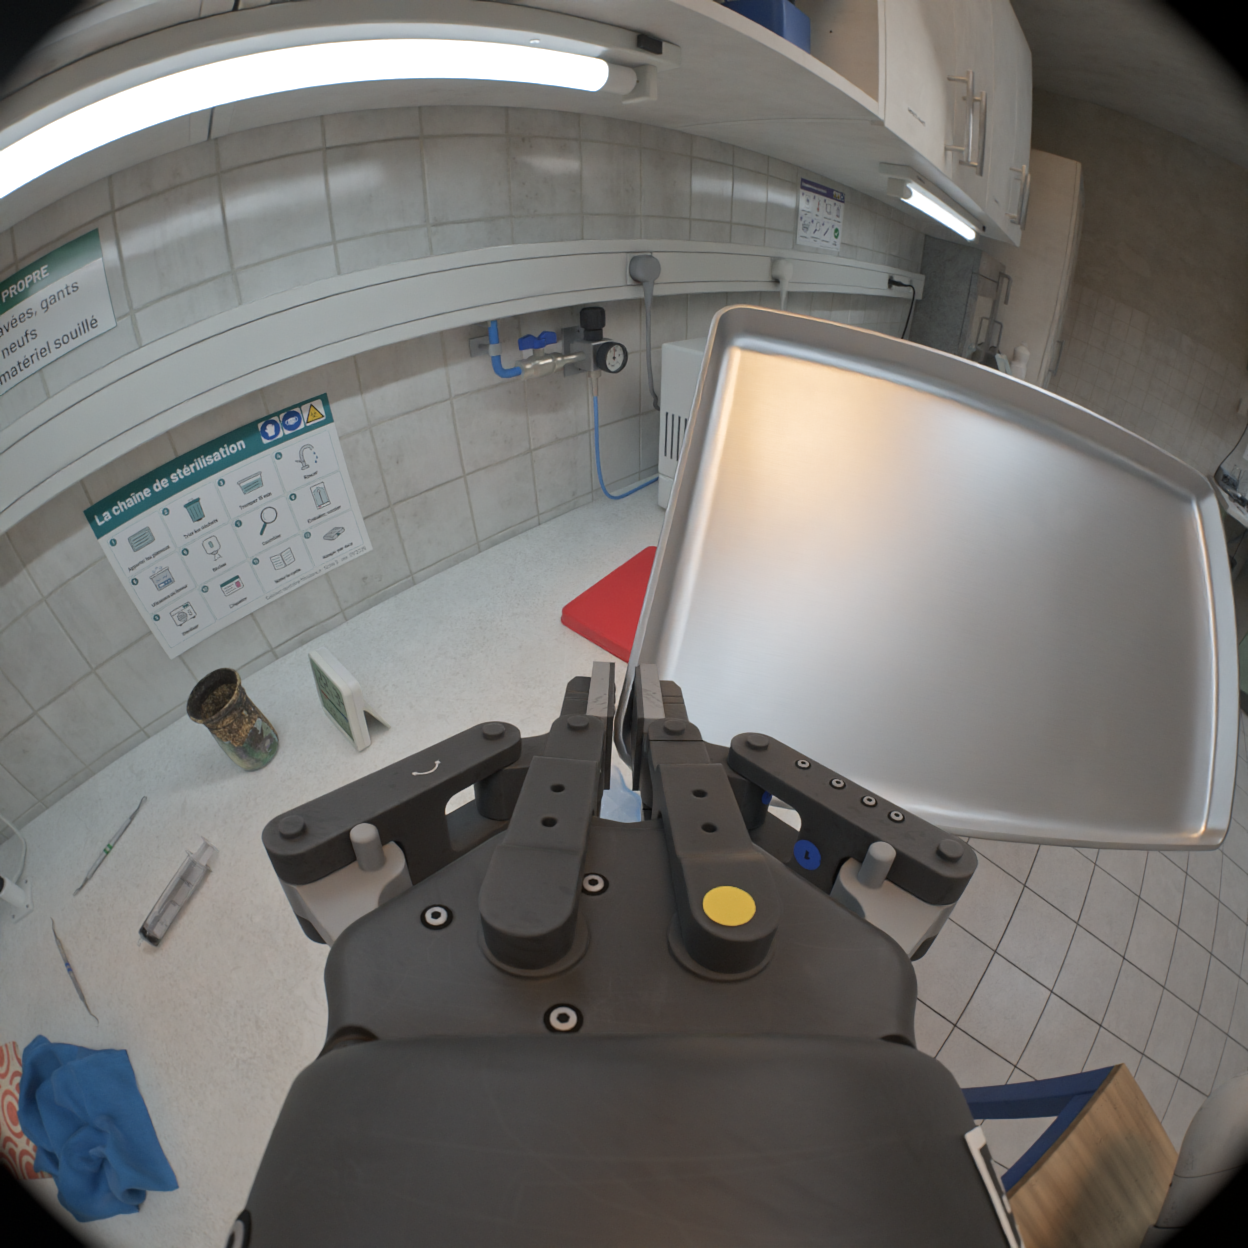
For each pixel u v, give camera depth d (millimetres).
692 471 178
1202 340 1195
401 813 83
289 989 286
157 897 316
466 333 534
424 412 554
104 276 219
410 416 544
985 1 265
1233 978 542
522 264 482
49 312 192
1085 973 822
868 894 74
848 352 185
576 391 694
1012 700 147
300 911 69
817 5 254
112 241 206
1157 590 147
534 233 510
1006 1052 736
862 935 59
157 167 194
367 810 79
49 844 315
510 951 52
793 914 64
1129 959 797
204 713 401
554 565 698
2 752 283
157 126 138
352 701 432
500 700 523
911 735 150
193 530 415
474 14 145
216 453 399
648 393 792
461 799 435
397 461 563
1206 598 141
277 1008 271
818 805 89
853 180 733
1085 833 129
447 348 529
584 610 601
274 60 109
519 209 478
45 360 212
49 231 147
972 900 1079
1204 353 1218
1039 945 931
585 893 68
